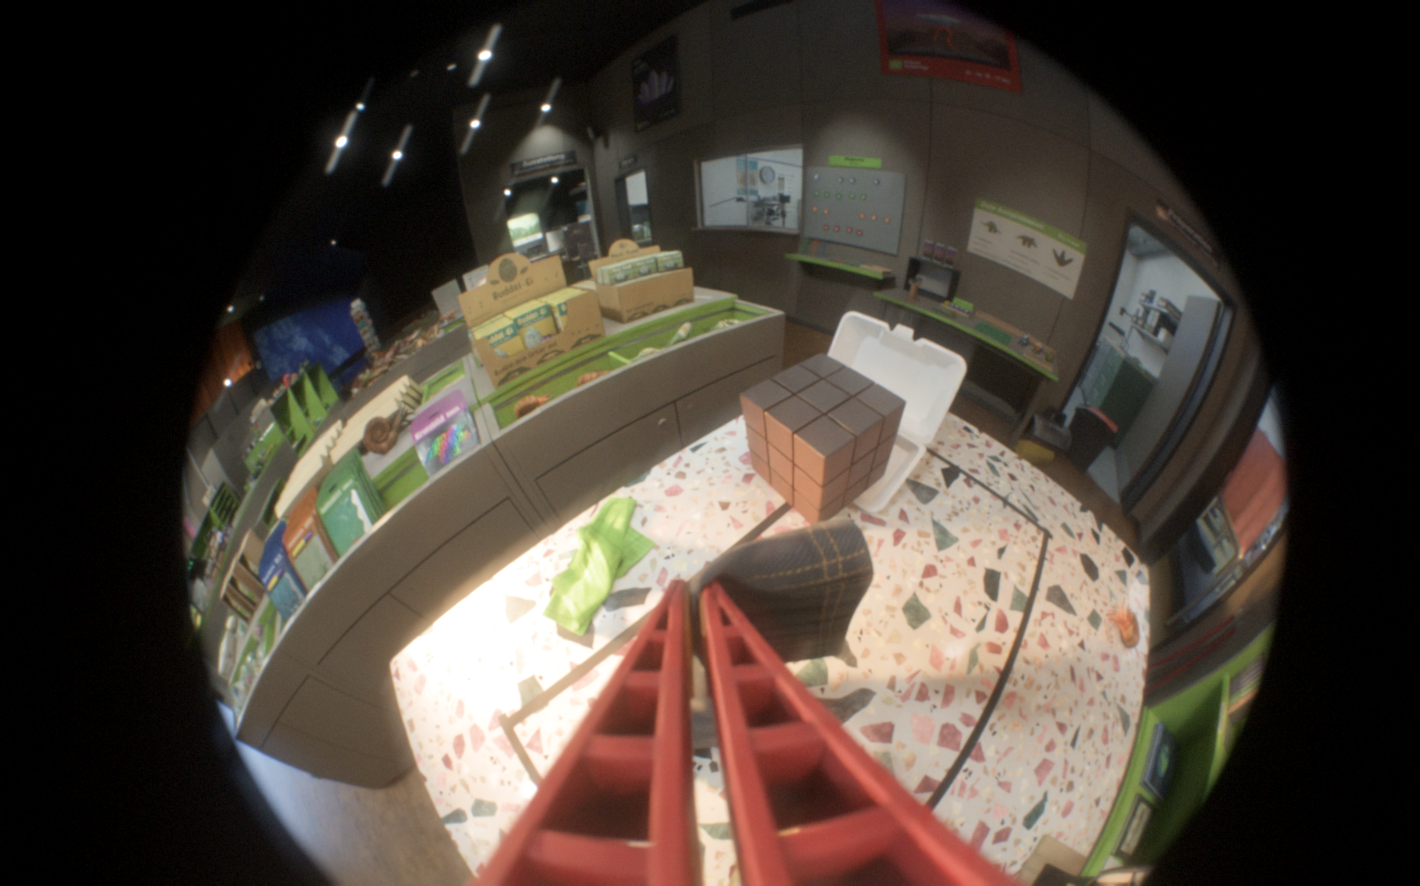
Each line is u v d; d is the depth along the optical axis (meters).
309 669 0.261
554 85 1.555
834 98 1.143
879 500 0.460
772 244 2.723
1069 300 1.143
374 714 0.472
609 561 0.389
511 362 0.633
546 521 0.742
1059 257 1.007
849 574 0.100
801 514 0.458
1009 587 0.367
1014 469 0.524
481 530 0.608
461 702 0.279
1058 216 0.805
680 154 2.464
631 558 0.420
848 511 0.467
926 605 0.366
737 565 0.091
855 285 2.437
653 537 0.446
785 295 3.059
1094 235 0.670
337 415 2.821
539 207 6.382
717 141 2.094
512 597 0.383
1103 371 2.002
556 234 7.441
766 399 0.386
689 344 0.749
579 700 0.303
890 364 0.513
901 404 0.354
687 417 0.893
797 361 2.571
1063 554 0.390
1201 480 0.552
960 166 1.068
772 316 0.877
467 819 0.179
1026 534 0.423
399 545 0.453
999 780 0.208
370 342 2.355
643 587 0.397
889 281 2.182
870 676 0.317
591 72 1.525
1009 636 0.322
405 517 0.445
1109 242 0.602
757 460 0.482
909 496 0.483
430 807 0.562
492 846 0.165
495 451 0.550
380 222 2.797
